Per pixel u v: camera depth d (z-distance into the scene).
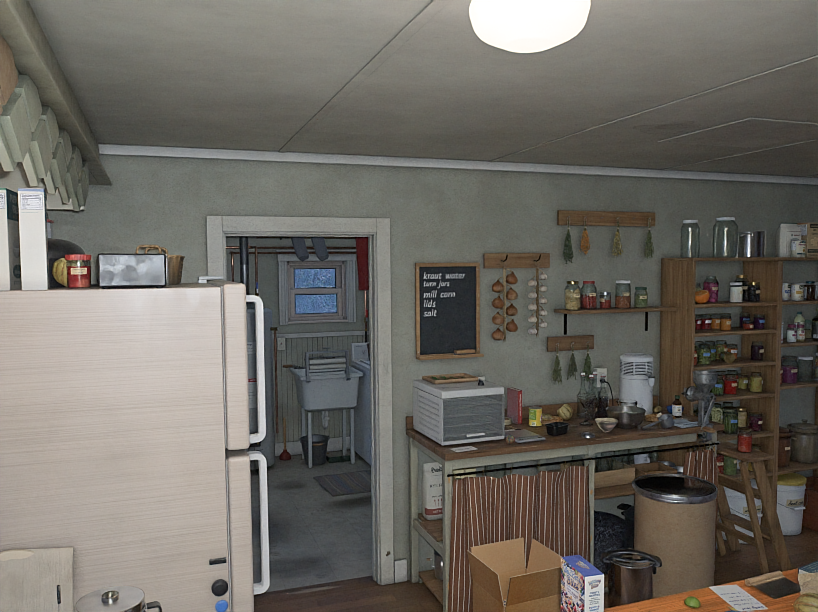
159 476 2.052
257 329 2.172
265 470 2.202
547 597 3.237
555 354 4.369
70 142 2.149
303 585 4.055
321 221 3.812
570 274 4.373
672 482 3.800
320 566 4.313
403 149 3.680
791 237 4.769
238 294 2.101
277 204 3.743
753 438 4.786
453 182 4.076
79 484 1.980
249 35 1.847
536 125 3.074
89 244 3.446
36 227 1.948
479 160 4.086
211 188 3.625
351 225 3.869
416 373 4.064
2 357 1.897
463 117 2.898
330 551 4.541
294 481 6.038
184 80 2.283
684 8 1.673
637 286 4.547
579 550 3.823
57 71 2.035
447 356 4.048
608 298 4.477
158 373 2.035
